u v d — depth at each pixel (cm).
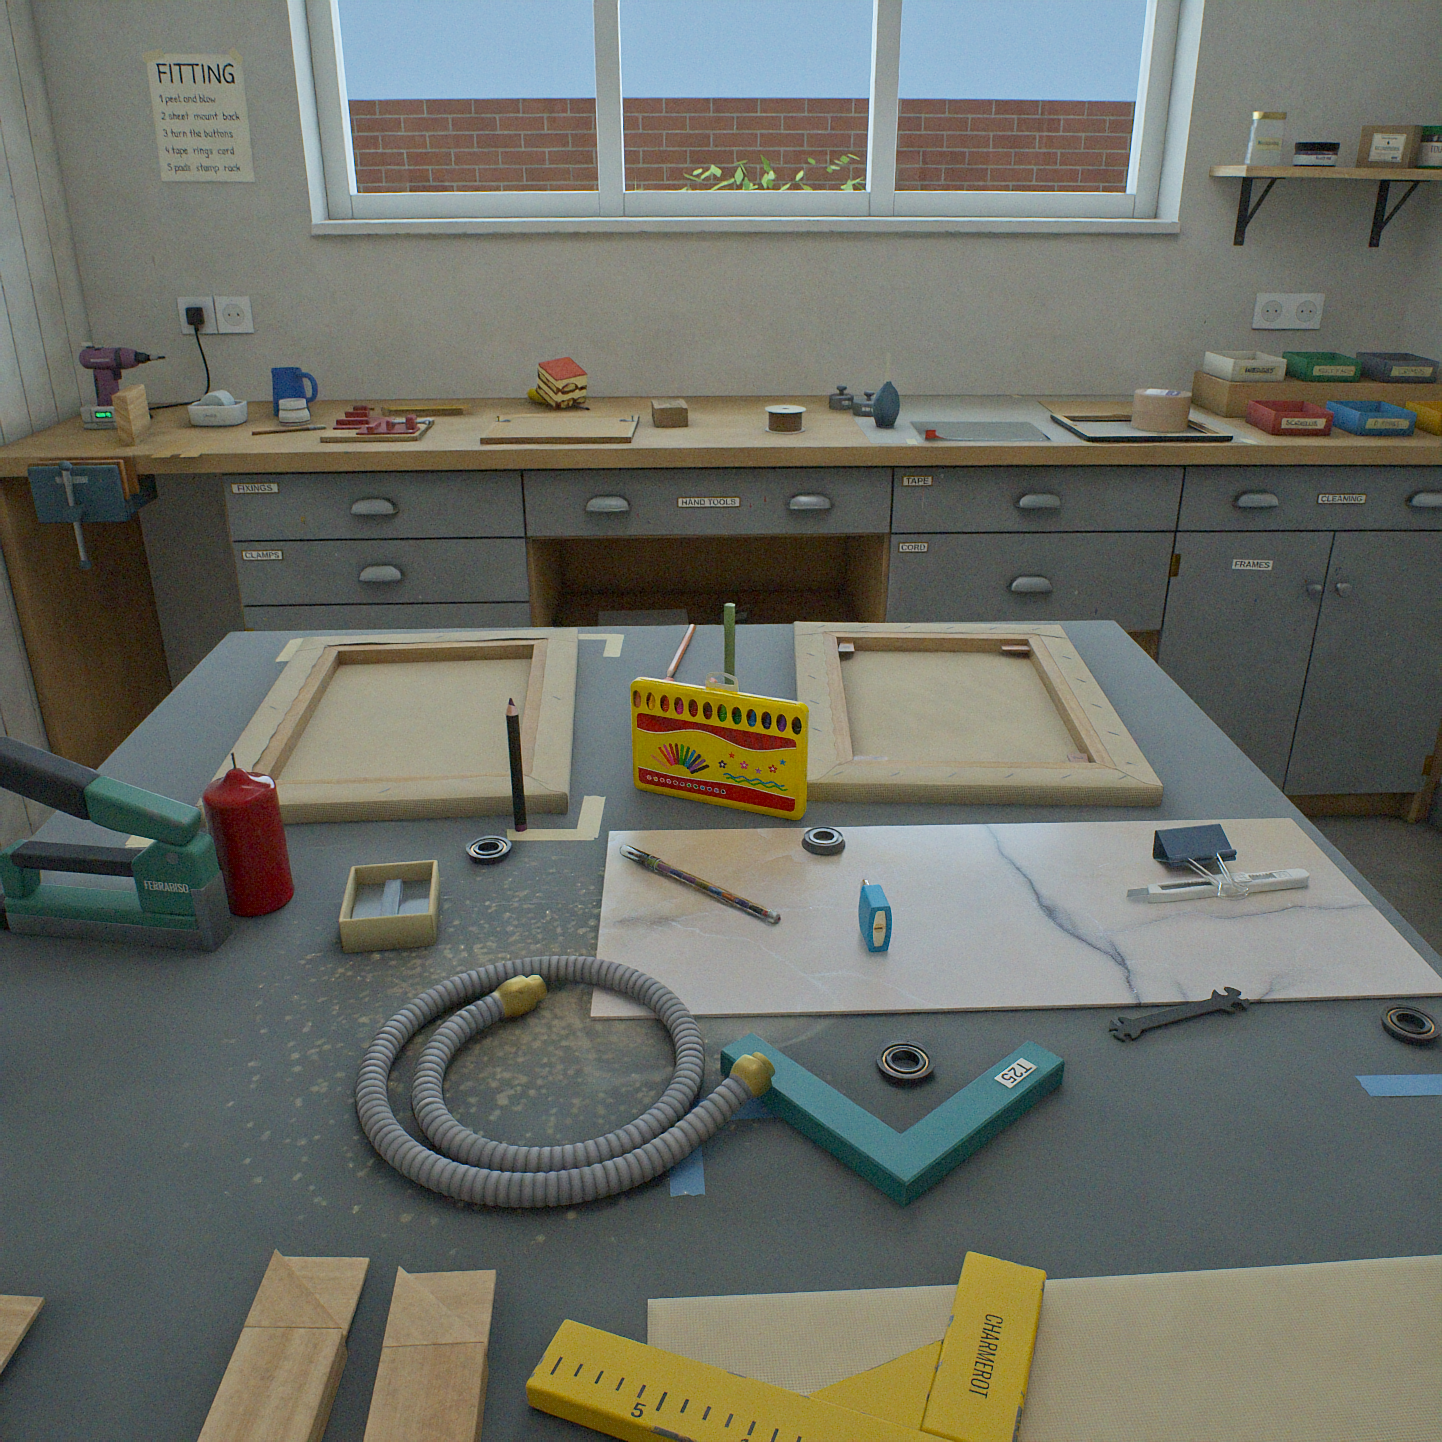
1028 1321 54.0
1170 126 284.8
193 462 235.8
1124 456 241.8
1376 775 277.2
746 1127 67.6
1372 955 81.6
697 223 276.6
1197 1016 76.0
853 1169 64.6
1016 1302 55.0
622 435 242.3
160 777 107.2
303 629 254.1
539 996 76.6
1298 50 268.4
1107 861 93.2
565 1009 77.3
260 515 244.1
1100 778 102.7
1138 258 285.5
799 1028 75.5
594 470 243.0
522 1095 70.0
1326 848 95.6
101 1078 71.0
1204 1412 51.3
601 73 278.4
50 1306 56.3
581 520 246.9
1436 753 279.3
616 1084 70.8
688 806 102.3
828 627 137.2
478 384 292.0
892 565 253.0
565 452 237.7
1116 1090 70.2
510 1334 55.3
